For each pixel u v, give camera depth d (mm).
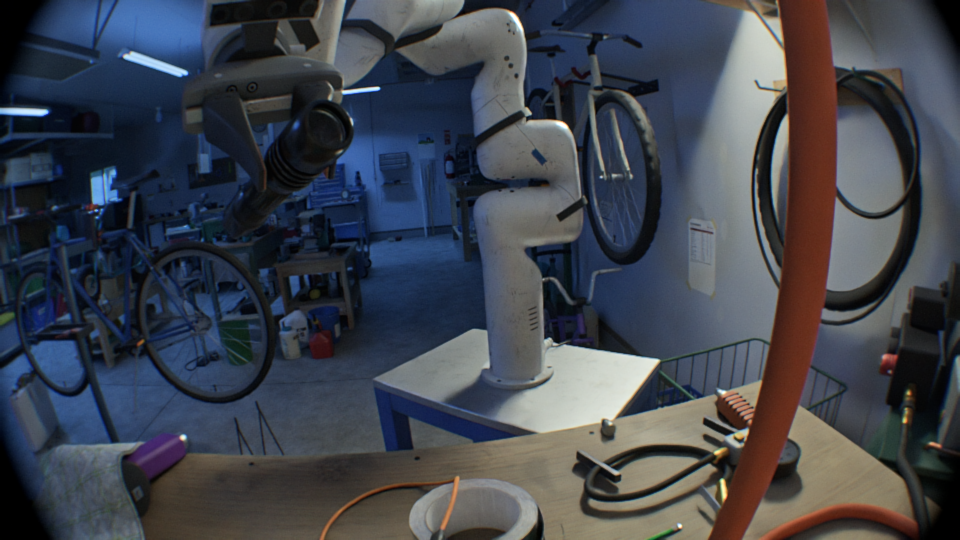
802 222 101
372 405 2464
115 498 314
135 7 2323
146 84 4499
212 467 476
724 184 1630
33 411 1561
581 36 1737
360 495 452
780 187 1306
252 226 288
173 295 5086
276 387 2674
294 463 505
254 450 1976
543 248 4472
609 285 2932
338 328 3413
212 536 355
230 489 439
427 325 3707
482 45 674
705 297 1846
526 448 533
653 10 1890
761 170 1297
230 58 288
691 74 1717
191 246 1593
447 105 7776
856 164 949
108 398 2318
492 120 722
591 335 2979
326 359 3108
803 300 105
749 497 131
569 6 2843
